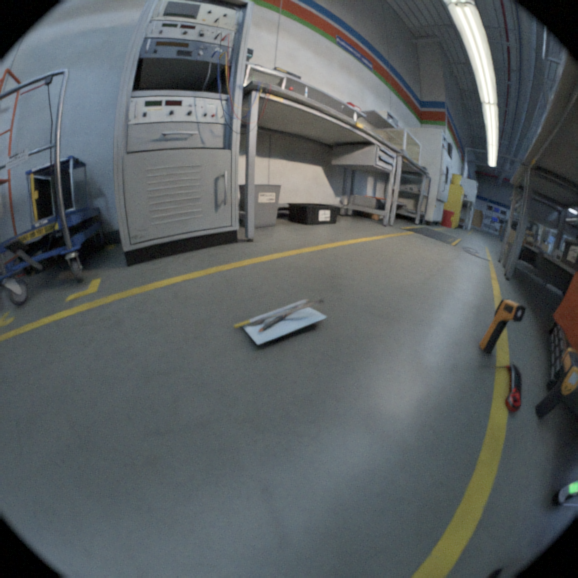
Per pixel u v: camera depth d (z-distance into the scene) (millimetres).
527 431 144
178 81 657
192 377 320
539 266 745
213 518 125
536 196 905
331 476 187
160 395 274
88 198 882
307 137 1699
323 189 2252
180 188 769
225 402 285
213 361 361
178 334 417
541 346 333
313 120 1189
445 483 141
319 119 1156
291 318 472
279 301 571
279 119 1205
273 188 1401
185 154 710
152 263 798
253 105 761
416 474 168
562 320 295
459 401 263
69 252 505
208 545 90
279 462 206
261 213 1439
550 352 293
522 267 796
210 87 900
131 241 717
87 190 854
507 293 714
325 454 217
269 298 583
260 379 334
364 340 435
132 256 759
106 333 378
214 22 379
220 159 822
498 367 303
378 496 152
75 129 574
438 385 306
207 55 505
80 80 365
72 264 529
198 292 592
